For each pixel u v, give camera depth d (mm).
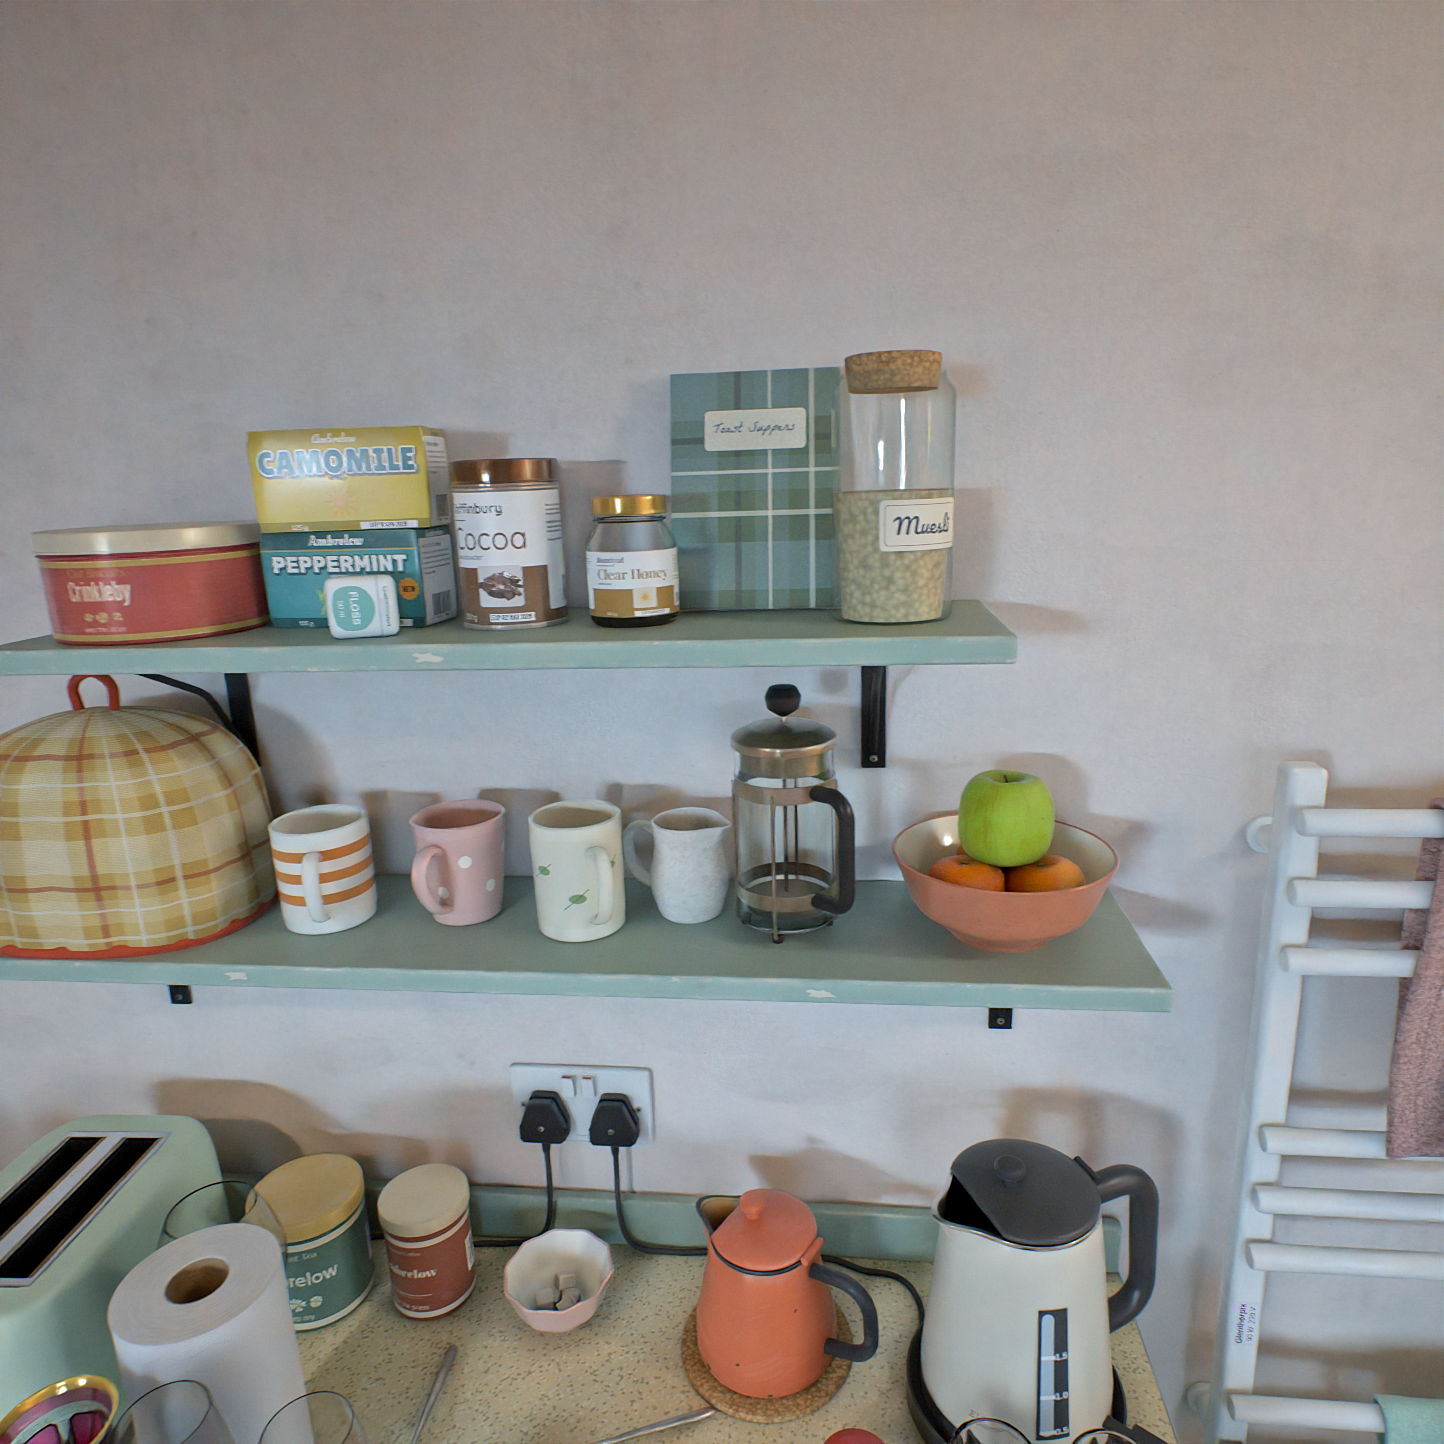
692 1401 886
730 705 922
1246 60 749
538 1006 1026
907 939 827
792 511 831
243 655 751
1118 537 846
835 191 803
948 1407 823
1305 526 827
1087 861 842
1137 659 870
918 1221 1019
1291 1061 870
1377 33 736
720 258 825
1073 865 794
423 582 809
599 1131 1017
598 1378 912
